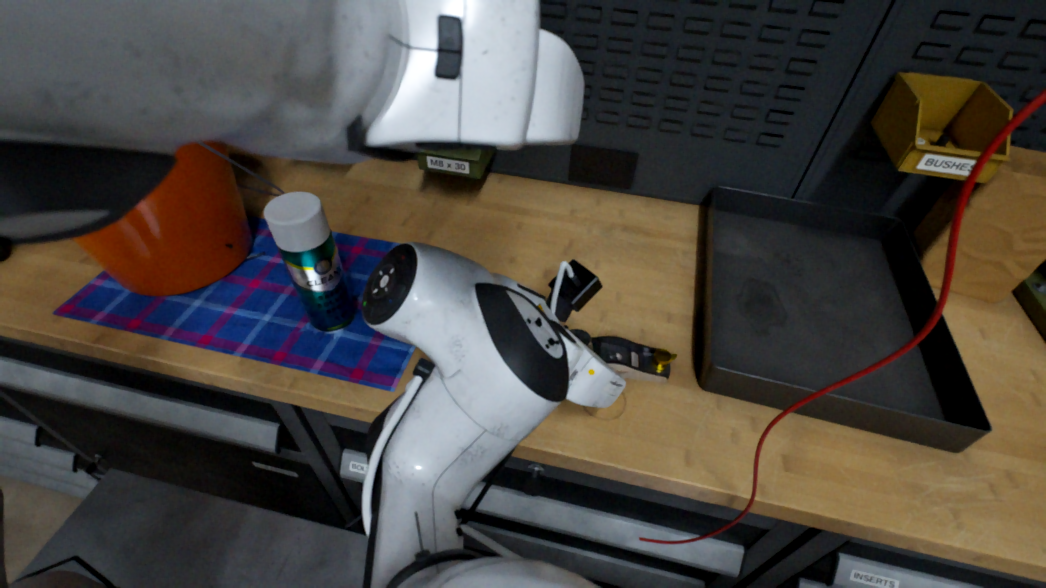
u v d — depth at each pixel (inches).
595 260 30.60
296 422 26.92
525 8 6.97
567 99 9.58
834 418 22.81
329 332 25.63
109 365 27.31
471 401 13.48
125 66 3.58
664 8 27.05
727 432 22.59
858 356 25.84
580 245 31.57
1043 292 28.40
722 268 30.33
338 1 5.38
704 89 29.51
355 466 27.81
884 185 31.12
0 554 13.54
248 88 4.61
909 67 26.40
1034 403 24.31
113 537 25.38
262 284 28.05
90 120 3.98
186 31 3.70
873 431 22.68
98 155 4.94
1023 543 19.61
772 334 26.70
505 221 33.04
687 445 22.06
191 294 27.33
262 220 32.14
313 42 5.07
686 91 29.85
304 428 27.40
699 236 32.65
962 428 21.00
